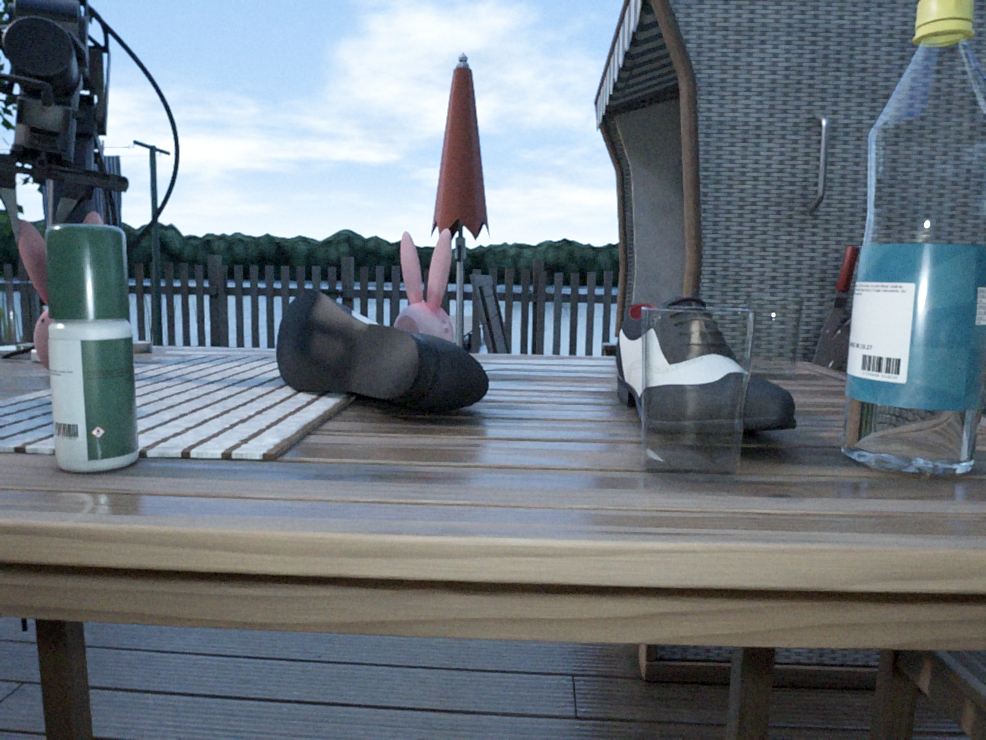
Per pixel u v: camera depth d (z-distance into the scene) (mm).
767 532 338
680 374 544
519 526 341
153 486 390
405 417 599
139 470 421
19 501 358
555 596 407
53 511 345
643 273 2494
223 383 736
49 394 649
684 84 1312
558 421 595
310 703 1371
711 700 1404
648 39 1721
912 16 1270
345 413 613
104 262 402
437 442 511
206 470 425
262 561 330
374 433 536
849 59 1287
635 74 2031
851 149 1308
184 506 358
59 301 396
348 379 642
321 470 431
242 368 856
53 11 729
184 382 738
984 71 1275
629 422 606
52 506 352
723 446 516
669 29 1299
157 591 414
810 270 1342
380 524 340
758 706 1078
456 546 326
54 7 730
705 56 1301
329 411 598
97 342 403
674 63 1318
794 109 1304
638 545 324
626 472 441
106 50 965
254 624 415
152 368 839
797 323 1356
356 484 404
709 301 1360
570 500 383
